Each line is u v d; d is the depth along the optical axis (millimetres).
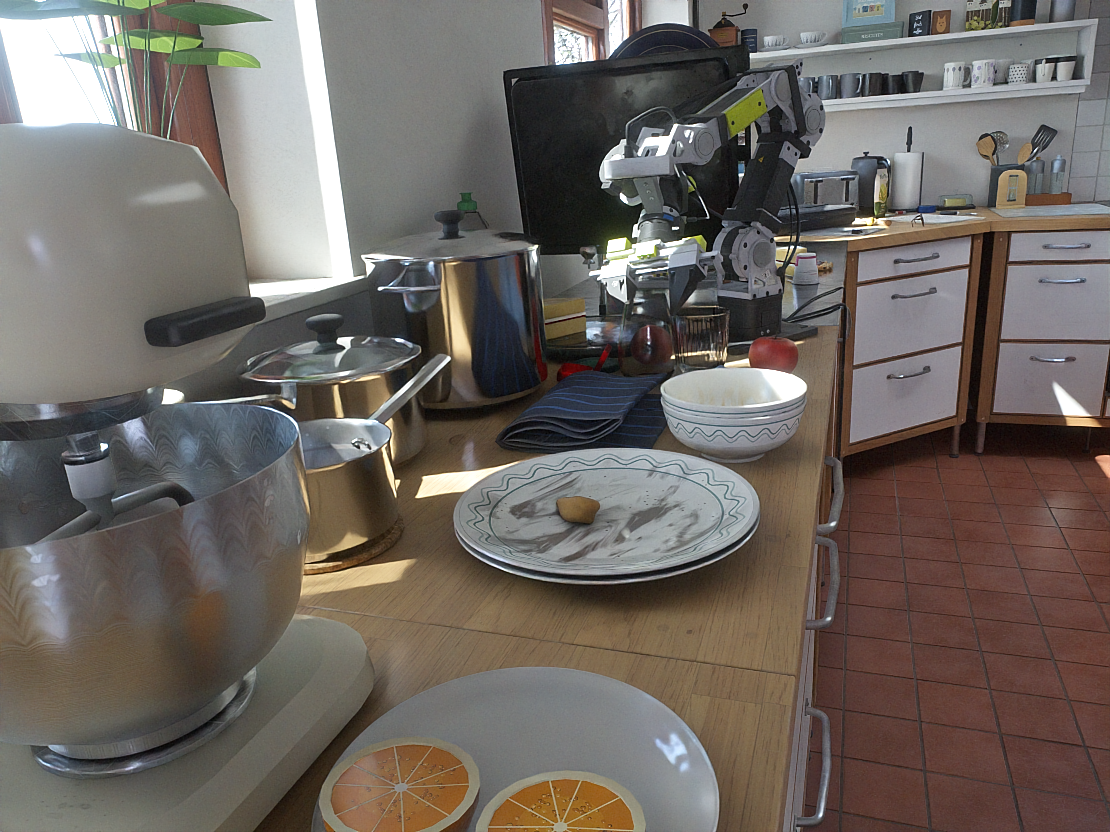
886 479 3060
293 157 1153
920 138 3501
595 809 366
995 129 3402
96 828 378
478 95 1540
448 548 715
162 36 994
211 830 383
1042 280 2955
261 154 1168
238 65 1031
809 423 969
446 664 550
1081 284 2922
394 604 630
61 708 356
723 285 1385
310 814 429
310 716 456
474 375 1048
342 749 476
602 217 1608
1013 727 1757
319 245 1183
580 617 595
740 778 434
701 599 608
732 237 1322
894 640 2088
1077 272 2915
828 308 1595
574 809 367
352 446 789
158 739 419
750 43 3492
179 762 417
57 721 360
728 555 671
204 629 375
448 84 1427
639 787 422
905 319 2898
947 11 3190
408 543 730
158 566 351
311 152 1141
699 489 756
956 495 2887
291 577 427
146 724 385
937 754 1695
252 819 405
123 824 379
